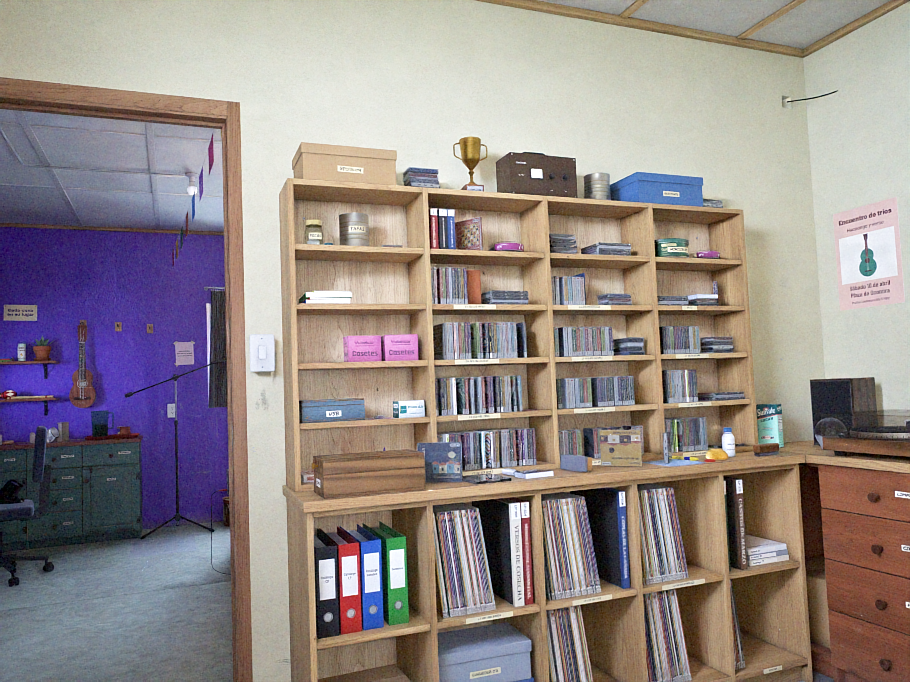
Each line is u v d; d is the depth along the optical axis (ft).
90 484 18.313
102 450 18.464
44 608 12.693
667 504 8.008
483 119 8.764
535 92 9.060
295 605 7.116
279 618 7.488
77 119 12.332
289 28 7.957
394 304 7.552
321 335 7.827
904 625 7.505
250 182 7.686
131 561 16.087
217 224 20.319
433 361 7.641
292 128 7.893
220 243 21.279
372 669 7.339
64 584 14.299
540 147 9.032
